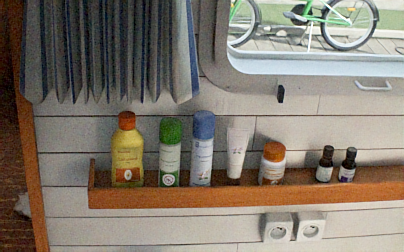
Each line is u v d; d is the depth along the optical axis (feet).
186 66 3.378
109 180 3.895
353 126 4.036
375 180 4.071
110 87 3.430
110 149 3.915
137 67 3.426
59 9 3.091
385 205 4.472
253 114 3.894
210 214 4.308
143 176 3.839
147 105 3.771
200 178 3.815
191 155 3.782
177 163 3.755
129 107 3.764
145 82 3.485
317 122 3.985
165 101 3.770
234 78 3.655
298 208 4.375
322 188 3.822
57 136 3.817
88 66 3.395
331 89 3.837
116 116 3.794
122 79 3.423
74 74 3.330
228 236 4.445
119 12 3.089
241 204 3.814
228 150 3.797
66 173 3.979
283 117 3.933
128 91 3.412
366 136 4.095
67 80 3.490
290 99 3.865
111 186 3.839
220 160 4.061
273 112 3.903
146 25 3.220
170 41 3.298
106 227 4.269
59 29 3.144
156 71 3.351
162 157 3.720
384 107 3.982
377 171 4.172
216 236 4.431
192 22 3.304
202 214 4.299
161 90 3.584
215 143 3.982
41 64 3.251
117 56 3.246
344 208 4.433
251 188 3.755
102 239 4.327
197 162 3.756
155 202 3.728
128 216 4.249
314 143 4.075
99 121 3.793
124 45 3.334
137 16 3.247
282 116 3.928
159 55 3.353
